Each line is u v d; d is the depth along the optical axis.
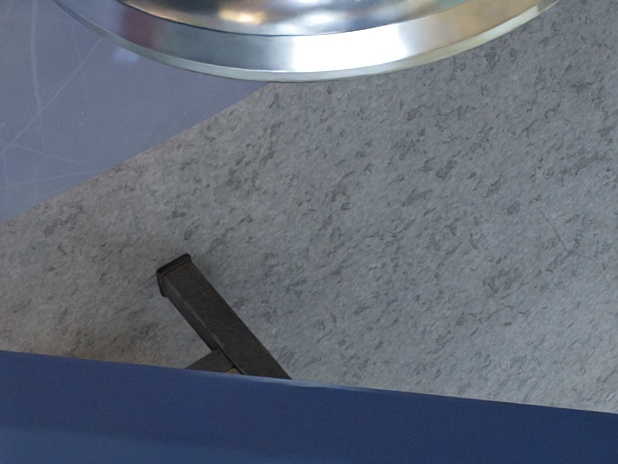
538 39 1.747
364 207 1.748
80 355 1.630
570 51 1.792
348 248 1.775
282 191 1.657
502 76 1.750
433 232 1.847
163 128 0.319
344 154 1.678
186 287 1.605
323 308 1.814
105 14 0.204
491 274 1.965
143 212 1.560
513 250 1.961
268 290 1.739
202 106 0.321
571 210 1.981
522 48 1.741
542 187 1.917
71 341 1.610
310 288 1.779
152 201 1.558
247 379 0.051
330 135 1.648
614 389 2.319
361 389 0.051
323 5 0.195
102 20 0.204
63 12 0.286
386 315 1.891
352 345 1.888
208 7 0.198
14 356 0.050
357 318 1.862
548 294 2.066
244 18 0.197
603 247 2.074
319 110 1.616
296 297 1.774
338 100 1.623
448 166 1.790
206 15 0.198
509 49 1.729
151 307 1.648
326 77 0.198
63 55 0.292
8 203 0.307
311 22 0.196
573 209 1.982
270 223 1.676
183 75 0.311
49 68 0.292
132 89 0.306
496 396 2.143
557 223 1.981
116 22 0.203
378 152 1.707
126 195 1.533
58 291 1.558
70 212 1.505
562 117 1.856
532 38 1.740
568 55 1.794
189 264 1.621
